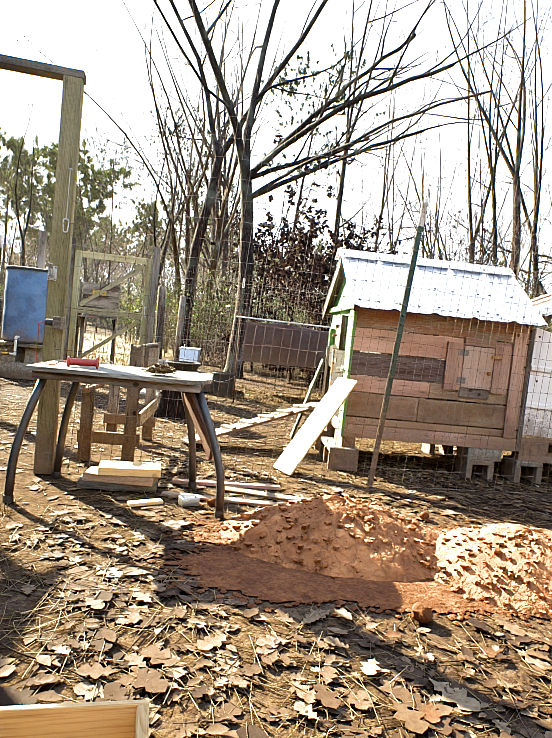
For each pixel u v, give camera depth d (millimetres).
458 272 4020
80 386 6451
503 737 1218
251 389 8058
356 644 1555
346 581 1944
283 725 1201
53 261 2780
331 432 4215
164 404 4917
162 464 3241
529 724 1287
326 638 1540
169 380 2403
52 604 1602
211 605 1674
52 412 2836
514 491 3505
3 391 5519
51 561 1879
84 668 1298
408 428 3702
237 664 1391
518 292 3888
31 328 6529
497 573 1995
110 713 834
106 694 1234
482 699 1353
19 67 2695
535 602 1872
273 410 6131
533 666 1518
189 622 1570
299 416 4526
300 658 1461
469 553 2093
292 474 3386
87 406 3181
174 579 1806
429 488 3384
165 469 3170
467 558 2085
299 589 1846
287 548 2084
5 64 2678
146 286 7966
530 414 3776
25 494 2527
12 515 2258
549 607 1855
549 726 1282
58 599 1623
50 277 2780
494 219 16337
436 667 1462
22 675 1280
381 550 2088
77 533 2138
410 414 3693
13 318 6487
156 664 1373
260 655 1455
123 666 1340
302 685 1325
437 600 1869
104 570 1820
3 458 3086
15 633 1441
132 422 3207
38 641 1405
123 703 839
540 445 3802
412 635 1636
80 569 1824
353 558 2041
